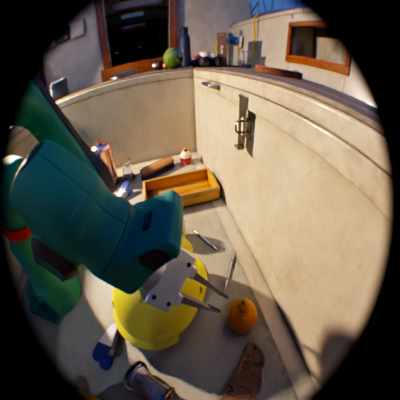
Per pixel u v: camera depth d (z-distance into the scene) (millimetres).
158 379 308
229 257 545
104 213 166
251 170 480
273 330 374
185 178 819
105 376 297
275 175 375
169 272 233
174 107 933
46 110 170
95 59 1122
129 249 172
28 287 350
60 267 168
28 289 350
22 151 550
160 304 231
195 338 379
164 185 806
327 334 239
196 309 400
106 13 1423
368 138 137
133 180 892
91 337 362
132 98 846
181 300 258
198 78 744
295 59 709
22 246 273
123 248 172
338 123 177
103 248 162
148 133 965
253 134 435
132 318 305
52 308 371
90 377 288
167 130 988
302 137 252
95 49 1080
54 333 346
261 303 431
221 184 746
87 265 167
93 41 1039
